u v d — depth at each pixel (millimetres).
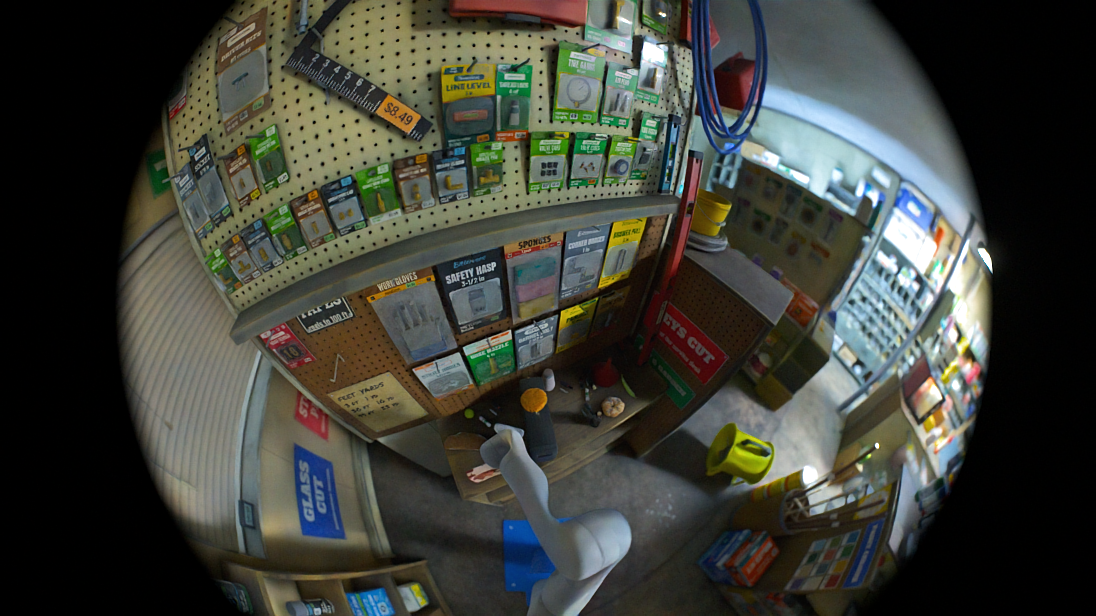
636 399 959
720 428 1621
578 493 1335
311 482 631
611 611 669
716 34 499
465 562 910
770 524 673
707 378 845
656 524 1126
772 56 682
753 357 1912
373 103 225
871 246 1280
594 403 948
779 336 1633
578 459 1107
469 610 637
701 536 994
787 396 1500
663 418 1171
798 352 1391
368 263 349
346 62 157
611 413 891
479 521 1146
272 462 442
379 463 1315
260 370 652
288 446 604
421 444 935
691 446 1540
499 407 907
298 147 195
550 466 1076
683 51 370
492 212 475
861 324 1552
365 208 332
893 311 1017
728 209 734
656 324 927
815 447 1243
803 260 1380
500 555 982
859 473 646
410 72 229
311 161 224
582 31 284
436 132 322
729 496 1176
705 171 3450
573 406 937
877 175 829
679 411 1044
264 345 306
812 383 1800
